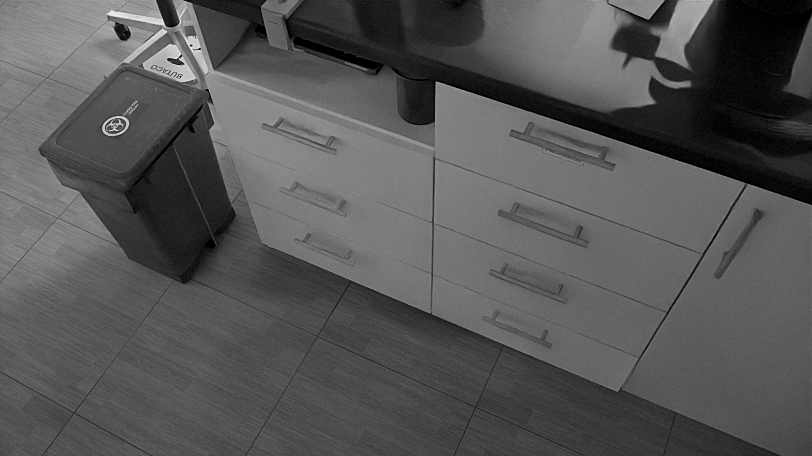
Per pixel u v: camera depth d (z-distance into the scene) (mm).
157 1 2270
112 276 1978
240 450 1697
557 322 1582
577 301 1477
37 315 1915
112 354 1845
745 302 1233
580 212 1248
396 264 1714
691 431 1694
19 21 2609
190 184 1747
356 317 1889
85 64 2467
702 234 1150
